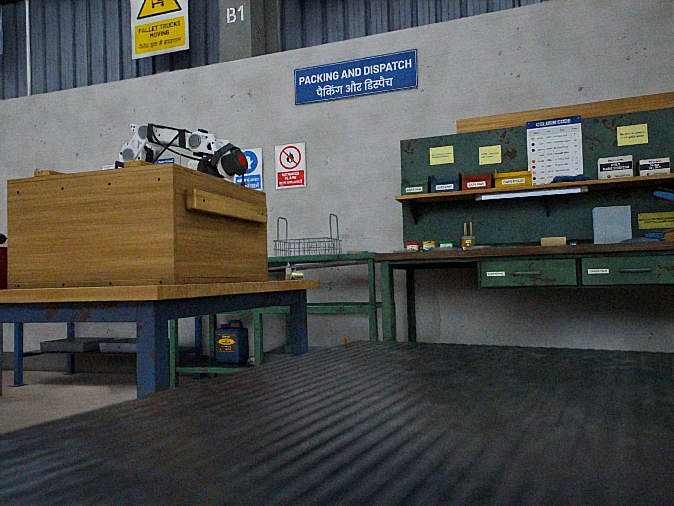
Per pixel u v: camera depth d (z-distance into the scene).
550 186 3.054
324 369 0.527
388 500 0.215
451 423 0.322
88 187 1.072
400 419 0.334
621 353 0.584
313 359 0.589
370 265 3.064
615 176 3.019
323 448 0.284
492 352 0.606
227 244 1.192
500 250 2.701
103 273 1.054
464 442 0.288
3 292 1.030
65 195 1.090
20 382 4.038
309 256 3.176
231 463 0.265
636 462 0.253
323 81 3.873
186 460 0.272
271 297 1.398
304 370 0.522
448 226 3.484
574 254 2.615
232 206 1.176
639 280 2.513
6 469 0.268
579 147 3.238
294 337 1.576
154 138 1.496
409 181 3.579
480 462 0.257
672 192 2.876
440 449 0.275
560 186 3.038
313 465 0.257
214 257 1.139
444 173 3.503
